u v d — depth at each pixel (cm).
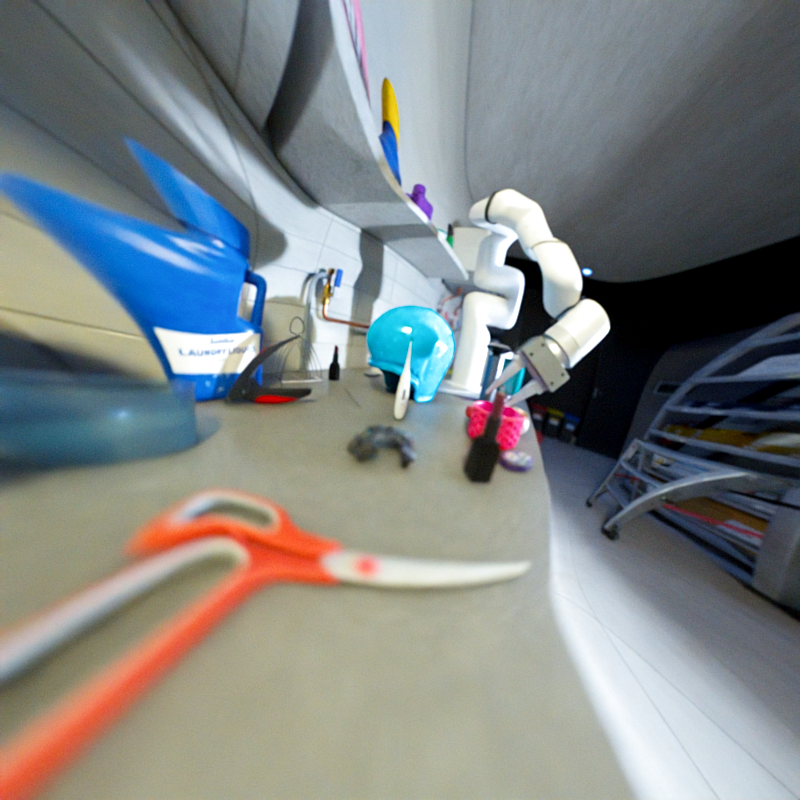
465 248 109.9
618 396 251.3
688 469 128.2
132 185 22.8
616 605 70.7
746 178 110.0
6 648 5.2
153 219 23.3
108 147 22.3
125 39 23.6
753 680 69.8
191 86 25.5
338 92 23.4
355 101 23.4
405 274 87.9
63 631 5.5
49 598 6.4
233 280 20.4
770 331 127.3
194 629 5.0
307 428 23.6
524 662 5.7
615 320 251.1
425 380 41.6
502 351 42.2
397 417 32.0
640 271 151.0
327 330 61.8
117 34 23.4
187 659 5.1
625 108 85.5
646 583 82.8
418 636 5.9
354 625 5.9
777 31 83.6
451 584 8.6
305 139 27.4
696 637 72.5
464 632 6.1
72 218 15.4
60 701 5.1
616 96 83.4
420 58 55.6
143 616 5.7
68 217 15.4
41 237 20.8
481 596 8.2
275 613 5.7
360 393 43.1
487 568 9.5
